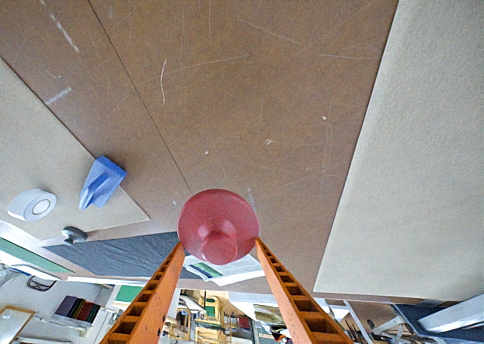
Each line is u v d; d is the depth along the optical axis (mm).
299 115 177
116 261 666
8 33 171
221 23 138
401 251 306
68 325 2500
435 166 189
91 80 189
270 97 170
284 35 137
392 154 188
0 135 276
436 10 115
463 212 225
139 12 142
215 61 157
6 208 485
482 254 273
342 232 298
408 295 426
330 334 55
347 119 172
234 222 130
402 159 190
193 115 197
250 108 181
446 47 126
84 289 3057
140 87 185
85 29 157
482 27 117
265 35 139
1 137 279
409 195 221
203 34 145
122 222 419
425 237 270
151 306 83
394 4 117
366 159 197
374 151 189
